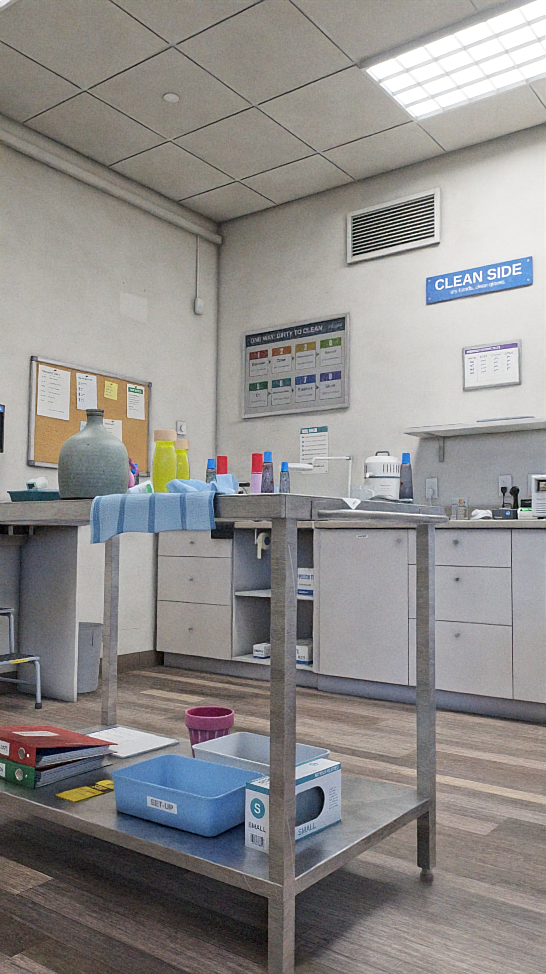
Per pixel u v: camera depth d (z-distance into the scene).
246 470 5.292
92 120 4.198
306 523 4.246
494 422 4.012
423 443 4.518
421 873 1.874
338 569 4.086
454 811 2.344
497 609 3.567
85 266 4.579
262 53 3.605
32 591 4.080
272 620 1.432
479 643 3.609
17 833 2.142
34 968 1.474
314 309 5.031
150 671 4.734
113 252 4.759
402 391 4.618
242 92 3.922
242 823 1.686
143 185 4.983
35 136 4.321
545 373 4.119
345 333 4.858
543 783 2.620
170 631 4.839
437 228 4.508
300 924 1.651
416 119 4.109
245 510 1.443
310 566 4.924
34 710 3.651
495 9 3.284
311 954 1.532
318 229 5.047
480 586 3.621
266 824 1.532
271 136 4.350
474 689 3.611
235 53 3.607
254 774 1.769
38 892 1.788
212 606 4.646
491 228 4.343
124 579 4.748
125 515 1.618
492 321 4.310
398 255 4.685
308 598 4.276
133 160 4.641
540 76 3.734
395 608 3.876
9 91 3.931
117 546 2.600
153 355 5.007
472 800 2.444
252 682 4.402
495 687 3.552
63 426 4.396
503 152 4.326
